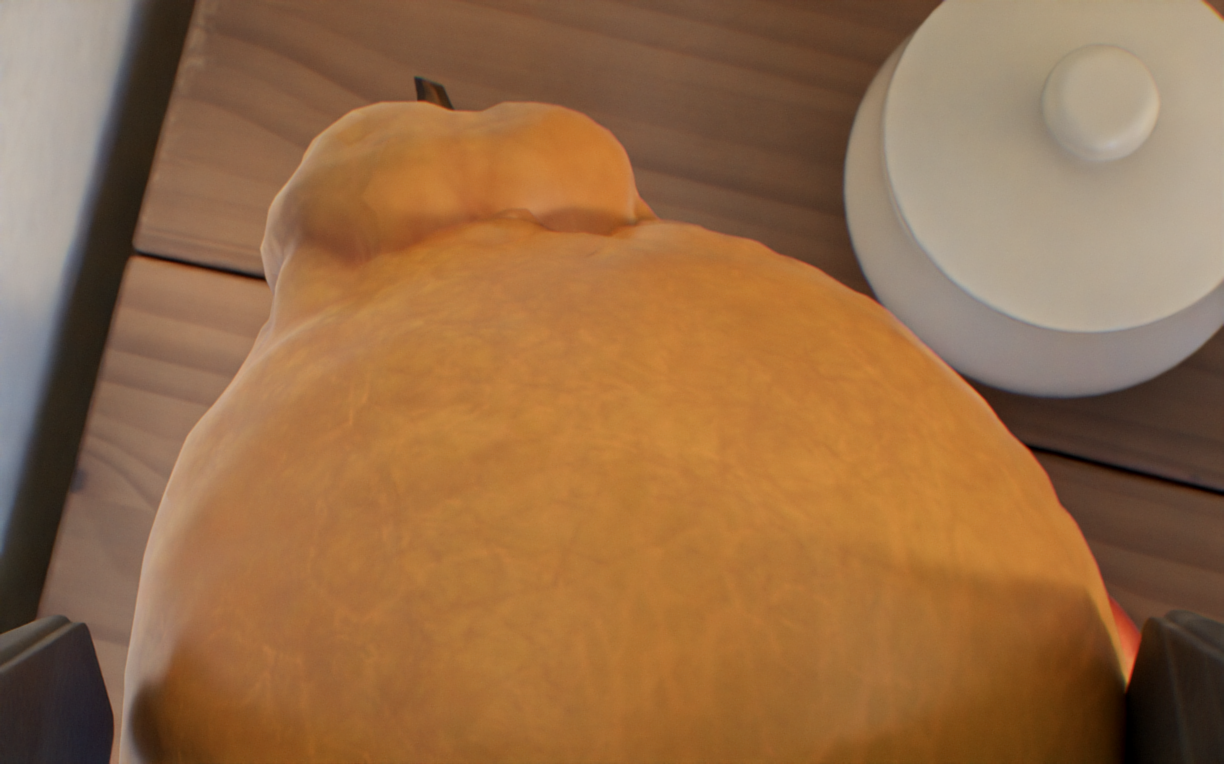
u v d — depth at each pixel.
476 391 0.138
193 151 0.513
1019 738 0.136
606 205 0.158
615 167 0.159
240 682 0.139
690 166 0.496
